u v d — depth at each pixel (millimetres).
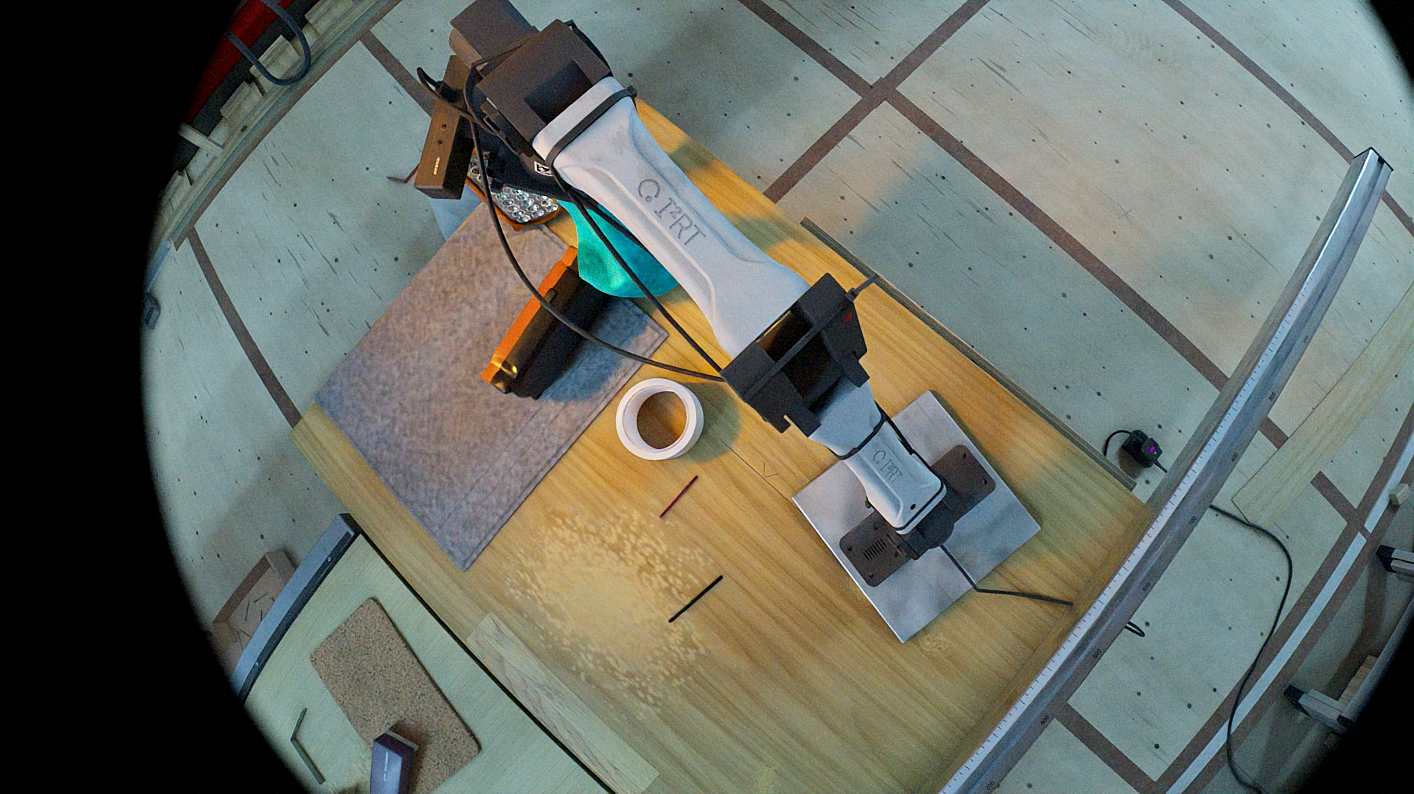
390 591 716
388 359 768
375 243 1578
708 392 752
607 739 678
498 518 726
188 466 1478
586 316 735
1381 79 1599
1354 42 1625
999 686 679
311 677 695
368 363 767
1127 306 1486
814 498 712
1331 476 1390
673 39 1662
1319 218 1516
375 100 1666
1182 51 1618
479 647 701
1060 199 1542
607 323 768
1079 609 668
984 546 696
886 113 1600
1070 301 1493
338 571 722
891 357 753
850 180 1567
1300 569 1352
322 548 724
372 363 767
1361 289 1476
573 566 717
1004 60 1622
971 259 1519
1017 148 1572
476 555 719
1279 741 1273
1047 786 1285
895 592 690
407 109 1654
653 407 750
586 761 674
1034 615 692
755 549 716
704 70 1640
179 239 1614
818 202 1559
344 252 1577
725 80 1632
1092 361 1464
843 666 689
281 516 1447
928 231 1536
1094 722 1309
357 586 718
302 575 717
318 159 1637
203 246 1605
